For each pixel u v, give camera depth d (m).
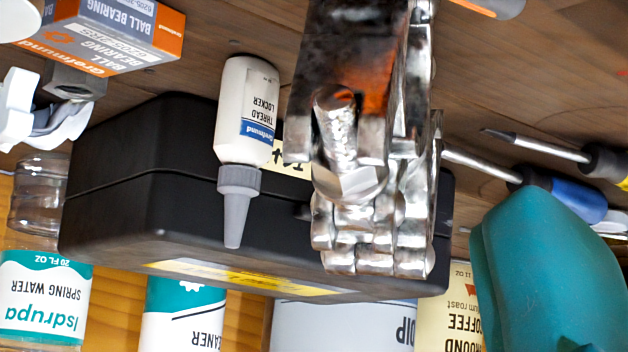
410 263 0.425
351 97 0.338
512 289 0.134
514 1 0.364
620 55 0.476
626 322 0.142
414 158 0.418
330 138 0.346
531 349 0.125
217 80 0.568
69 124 0.611
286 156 0.345
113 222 0.611
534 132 0.604
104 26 0.443
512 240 0.140
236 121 0.509
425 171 0.422
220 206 0.592
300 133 0.344
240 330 0.975
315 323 0.846
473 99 0.558
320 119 0.341
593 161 0.598
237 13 0.473
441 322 1.006
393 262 0.428
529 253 0.137
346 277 0.642
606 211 0.707
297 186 0.624
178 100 0.588
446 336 1.003
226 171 0.510
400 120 0.371
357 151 0.340
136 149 0.606
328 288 0.695
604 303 0.140
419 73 0.419
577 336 0.126
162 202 0.574
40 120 0.635
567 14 0.438
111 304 0.891
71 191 0.679
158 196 0.575
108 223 0.617
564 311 0.129
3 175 0.842
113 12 0.447
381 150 0.338
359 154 0.339
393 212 0.377
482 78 0.525
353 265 0.432
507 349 0.129
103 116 0.658
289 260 0.614
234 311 0.973
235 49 0.519
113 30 0.447
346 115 0.338
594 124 0.579
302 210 0.611
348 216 0.383
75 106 0.619
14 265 0.737
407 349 0.871
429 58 0.417
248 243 0.598
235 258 0.611
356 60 0.355
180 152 0.582
